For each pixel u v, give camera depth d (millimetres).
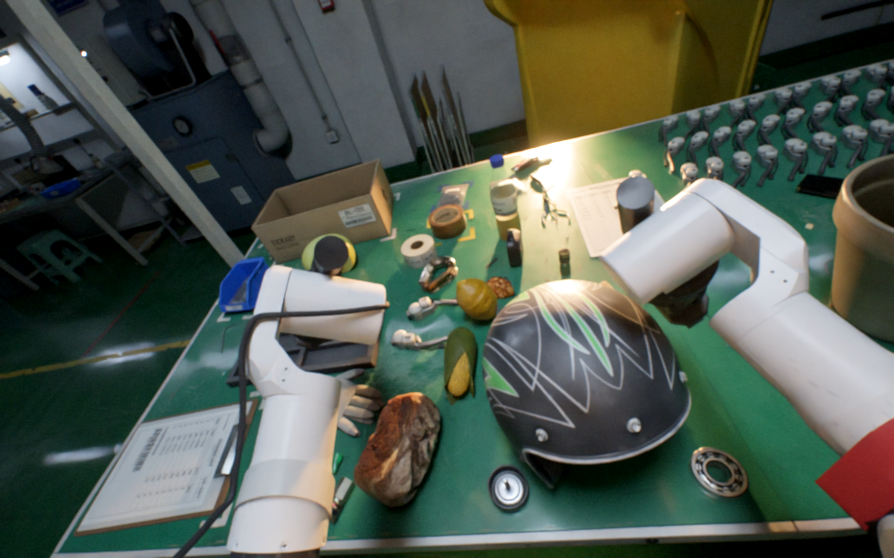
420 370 755
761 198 842
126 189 3713
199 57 2689
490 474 553
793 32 2723
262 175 3047
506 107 3112
